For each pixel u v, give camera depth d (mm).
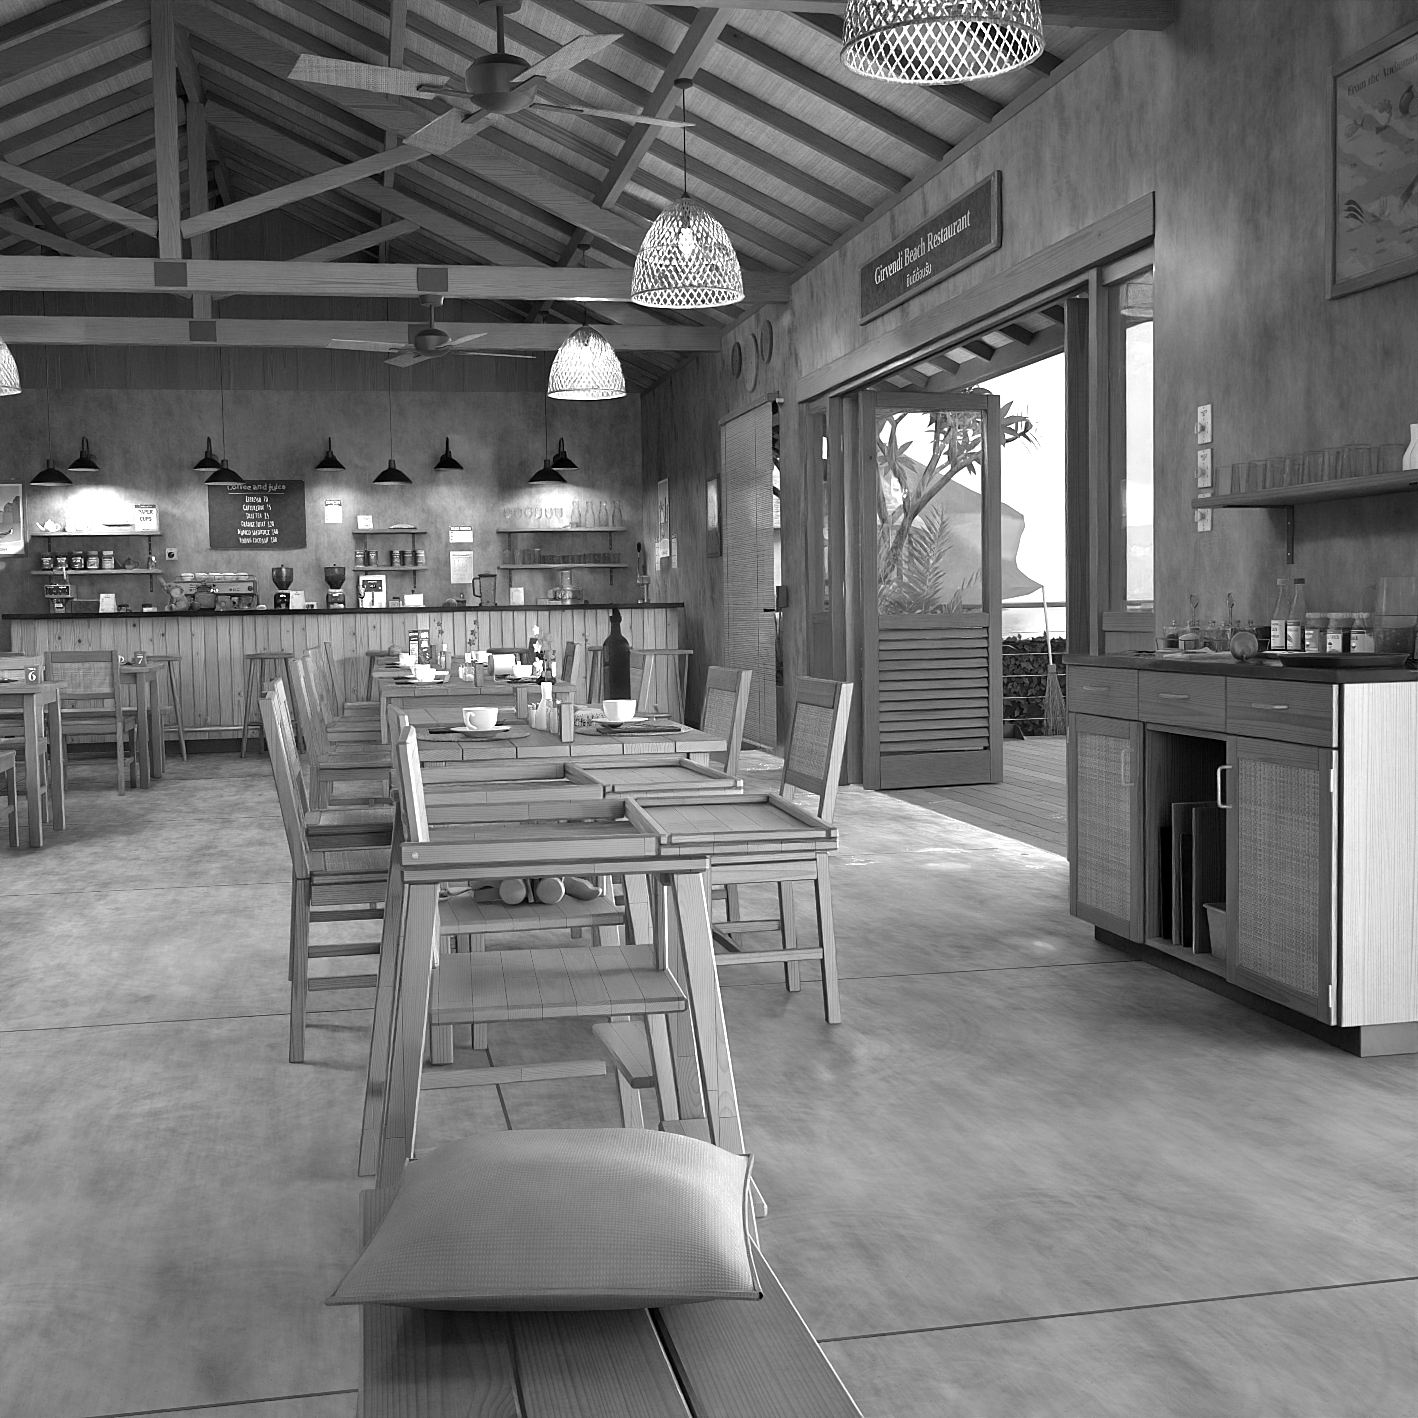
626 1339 1445
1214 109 5351
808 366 10219
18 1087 3894
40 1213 3068
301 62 4859
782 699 11807
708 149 9212
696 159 9431
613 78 8701
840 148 8326
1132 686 4867
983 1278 2698
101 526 15339
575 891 3005
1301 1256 2765
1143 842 4867
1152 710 4748
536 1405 1328
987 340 10382
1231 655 4688
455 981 2381
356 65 4912
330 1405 2305
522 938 5550
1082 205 6335
